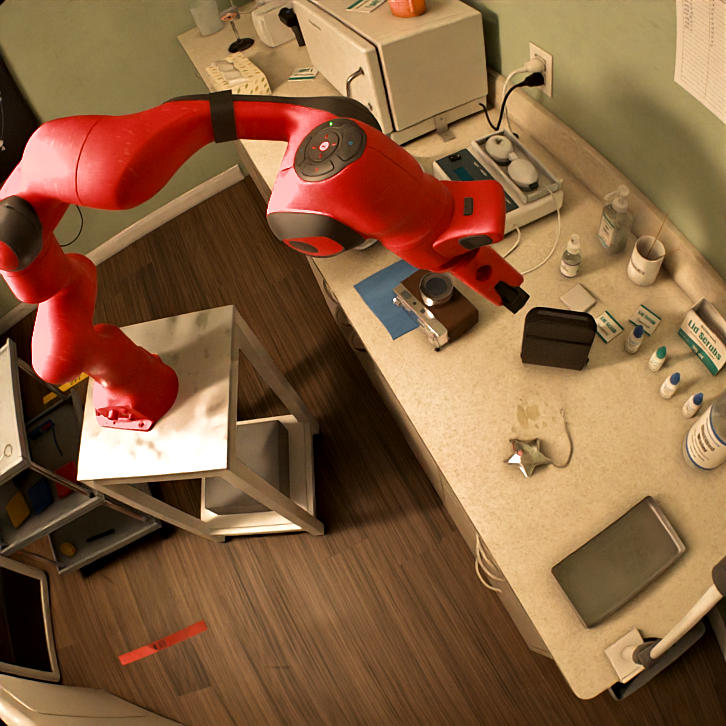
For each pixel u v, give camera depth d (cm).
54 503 145.1
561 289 98.6
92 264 93.0
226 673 158.6
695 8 47.1
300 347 209.8
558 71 95.4
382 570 167.4
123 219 243.4
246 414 201.0
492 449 87.8
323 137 46.5
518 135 118.7
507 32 102.0
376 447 186.6
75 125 50.0
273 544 177.3
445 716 141.7
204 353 120.0
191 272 238.0
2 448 116.6
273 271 229.0
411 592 162.6
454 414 91.7
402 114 113.5
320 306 216.6
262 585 171.4
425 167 118.4
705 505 75.7
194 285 234.1
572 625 72.6
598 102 90.1
